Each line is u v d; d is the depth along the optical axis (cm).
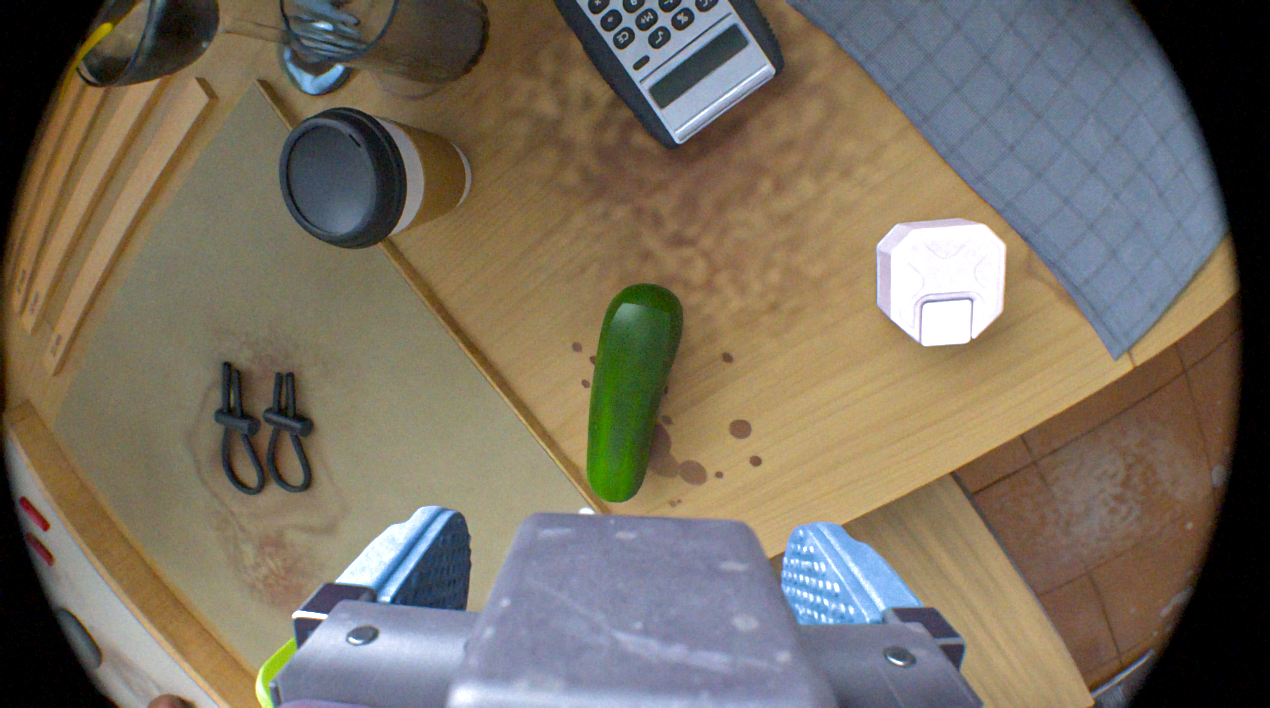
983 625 48.0
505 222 33.7
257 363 39.9
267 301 37.8
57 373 48.2
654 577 5.7
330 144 22.9
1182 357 101.3
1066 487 116.2
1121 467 111.8
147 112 36.1
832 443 34.1
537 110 31.1
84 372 45.4
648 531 6.7
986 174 27.0
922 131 27.1
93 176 38.2
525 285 34.8
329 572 46.0
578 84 30.1
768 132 29.0
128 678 59.9
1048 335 29.2
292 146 23.2
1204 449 105.6
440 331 35.6
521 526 6.8
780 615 5.1
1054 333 29.1
